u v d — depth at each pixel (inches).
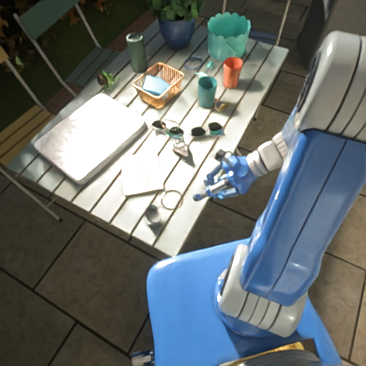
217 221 63.56
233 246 23.22
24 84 55.65
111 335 52.19
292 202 11.76
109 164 37.85
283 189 11.82
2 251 61.15
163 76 45.26
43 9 54.30
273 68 47.34
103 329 52.75
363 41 9.12
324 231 11.86
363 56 8.78
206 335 19.75
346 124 9.55
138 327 52.81
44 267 59.15
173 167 37.37
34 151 39.38
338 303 53.94
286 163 12.35
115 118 40.32
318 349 19.21
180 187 35.70
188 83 46.23
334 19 74.47
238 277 15.59
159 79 42.42
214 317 20.30
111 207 34.48
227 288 15.66
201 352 19.20
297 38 99.21
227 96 44.05
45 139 38.67
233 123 41.07
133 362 41.62
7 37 85.48
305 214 11.80
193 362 18.89
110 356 50.43
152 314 20.77
